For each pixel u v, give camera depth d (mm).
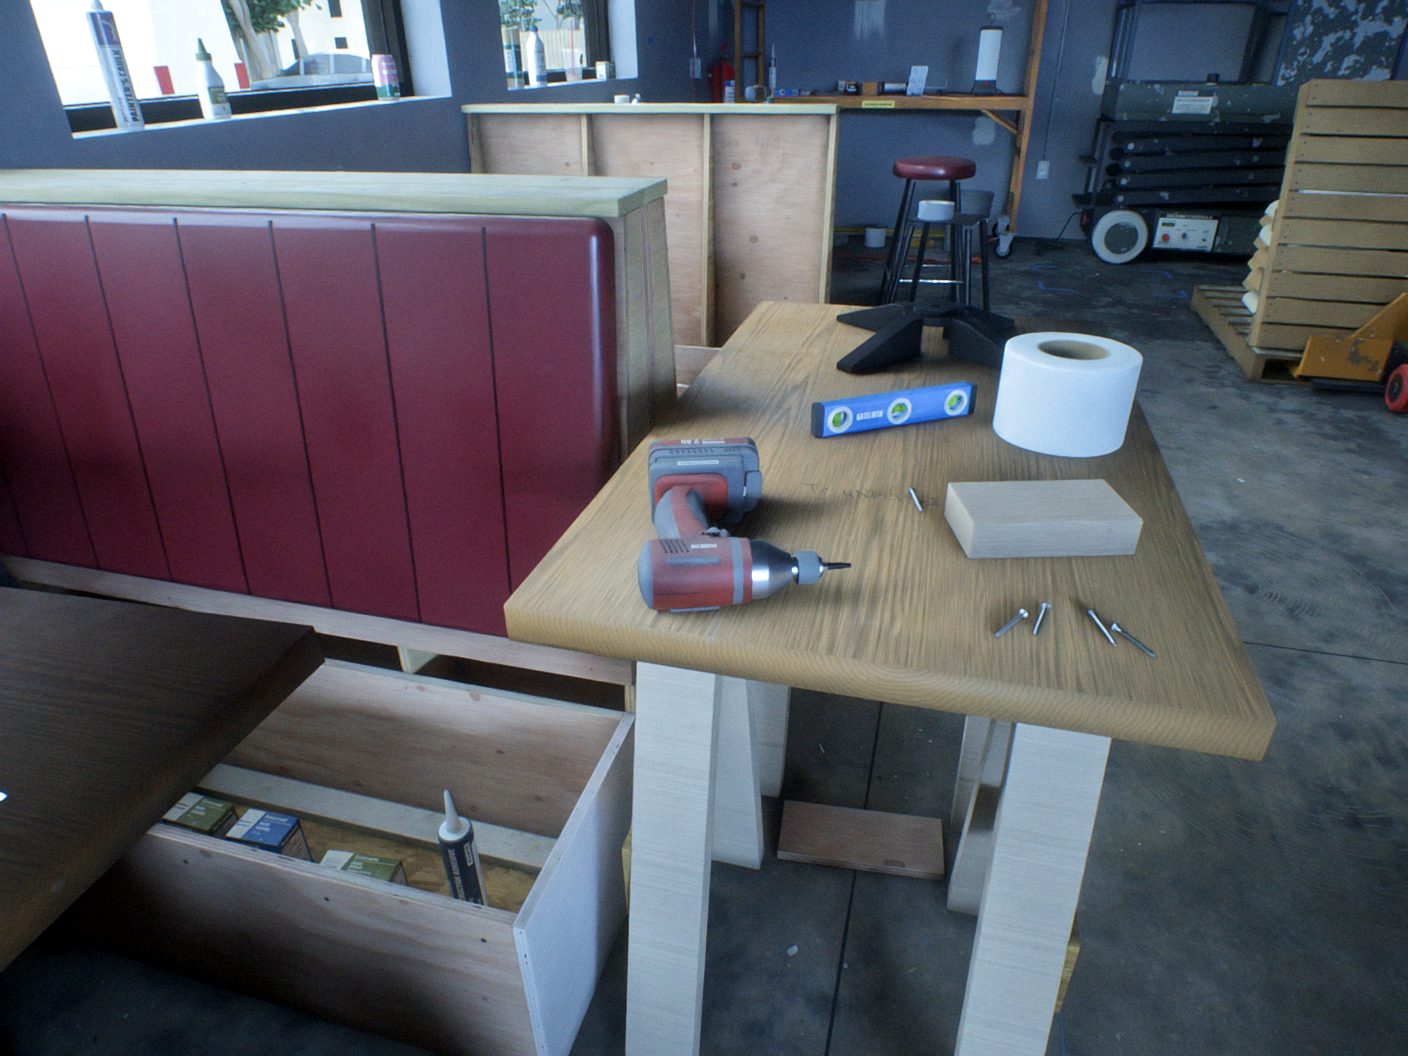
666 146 2783
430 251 1057
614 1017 1258
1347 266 3369
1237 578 2263
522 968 1048
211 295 1166
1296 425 3160
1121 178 5303
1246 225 5197
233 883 1138
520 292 1047
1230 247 5275
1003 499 847
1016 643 708
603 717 1330
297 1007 1263
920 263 3226
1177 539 851
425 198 1072
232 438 1247
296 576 1314
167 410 1260
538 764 1422
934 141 6142
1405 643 2008
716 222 2857
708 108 2624
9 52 1478
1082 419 998
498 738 1418
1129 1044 1210
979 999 959
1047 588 778
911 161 3866
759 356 1365
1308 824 1547
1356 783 1630
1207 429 3135
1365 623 2080
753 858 1460
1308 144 3298
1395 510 2580
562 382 1076
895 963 1327
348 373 1154
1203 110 4979
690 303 3013
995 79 5310
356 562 1272
